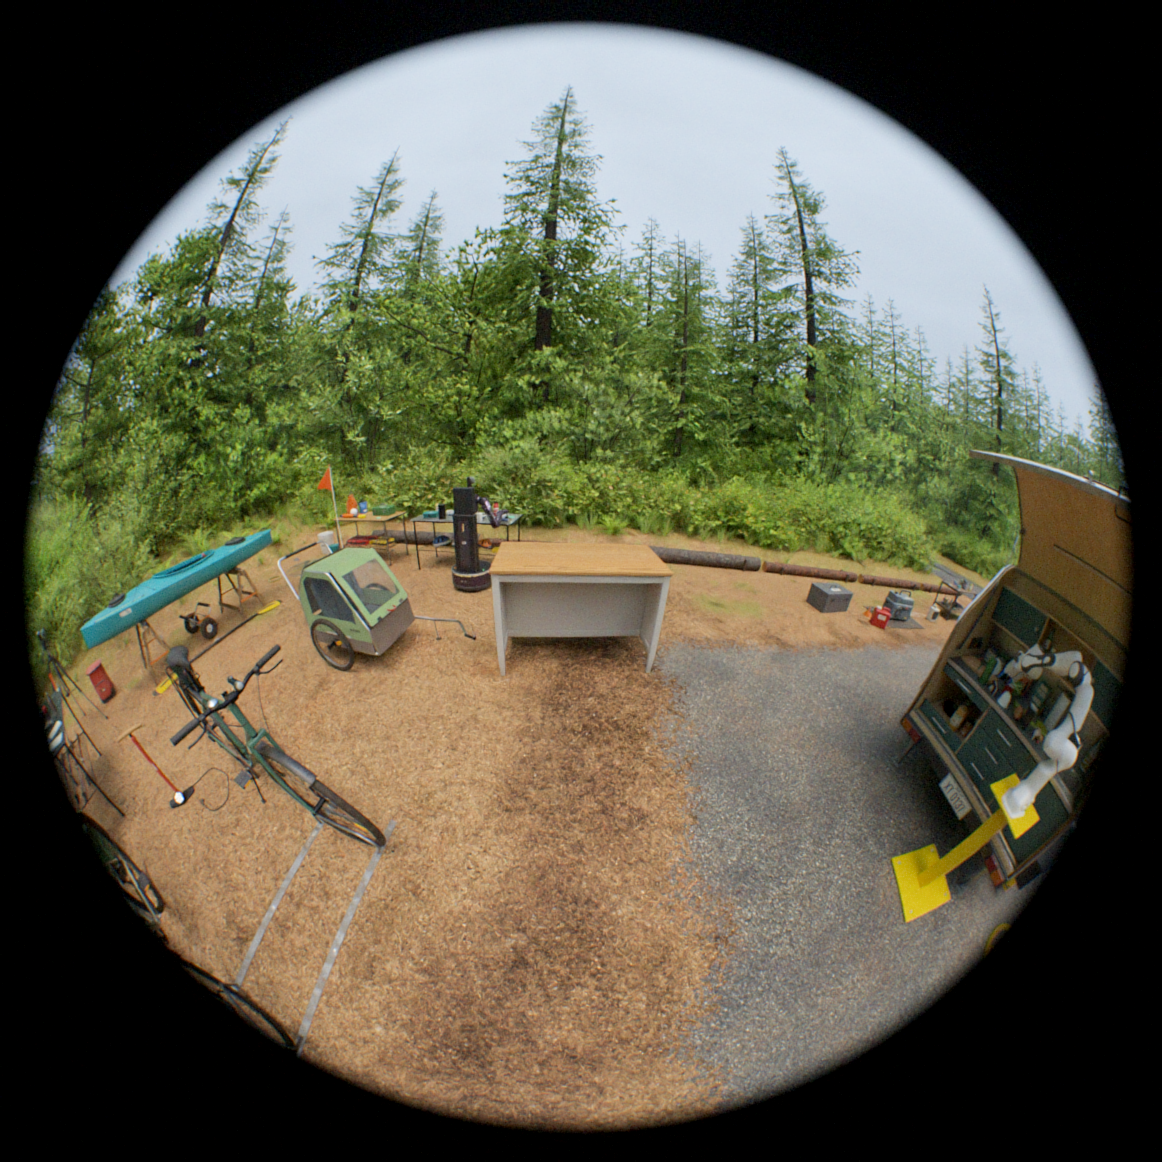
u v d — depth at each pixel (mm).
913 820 877
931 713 1133
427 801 1325
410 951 570
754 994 377
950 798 685
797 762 1574
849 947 398
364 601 2572
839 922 555
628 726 1969
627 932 783
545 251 5650
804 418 6742
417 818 1217
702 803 1407
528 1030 325
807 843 1043
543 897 939
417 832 1143
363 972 388
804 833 1105
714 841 1181
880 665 2425
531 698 2173
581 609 2536
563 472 6065
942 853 548
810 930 585
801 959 460
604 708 2121
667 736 1884
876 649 2706
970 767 666
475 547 3502
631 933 777
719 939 688
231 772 983
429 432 7626
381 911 704
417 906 786
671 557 4893
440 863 1018
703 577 4501
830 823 1110
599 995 501
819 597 3602
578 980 570
